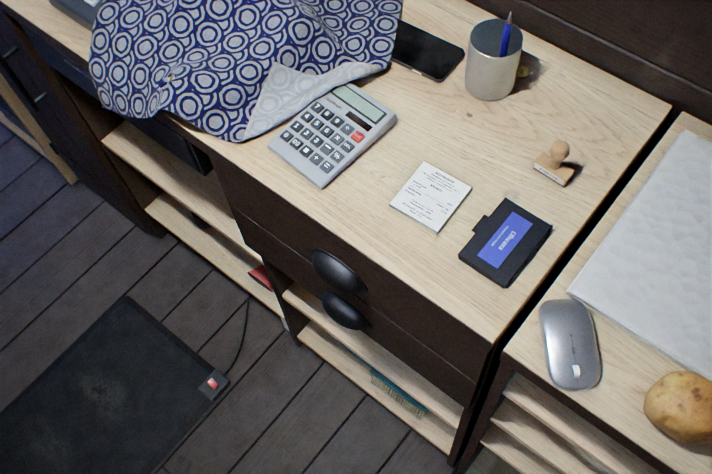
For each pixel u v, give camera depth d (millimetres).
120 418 1709
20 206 2033
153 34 1028
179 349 1787
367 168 953
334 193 936
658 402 728
